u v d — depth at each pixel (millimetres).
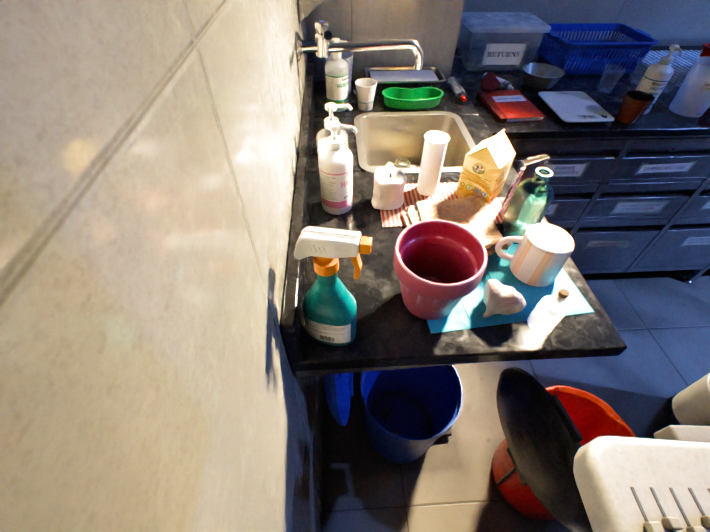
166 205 173
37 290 98
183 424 183
